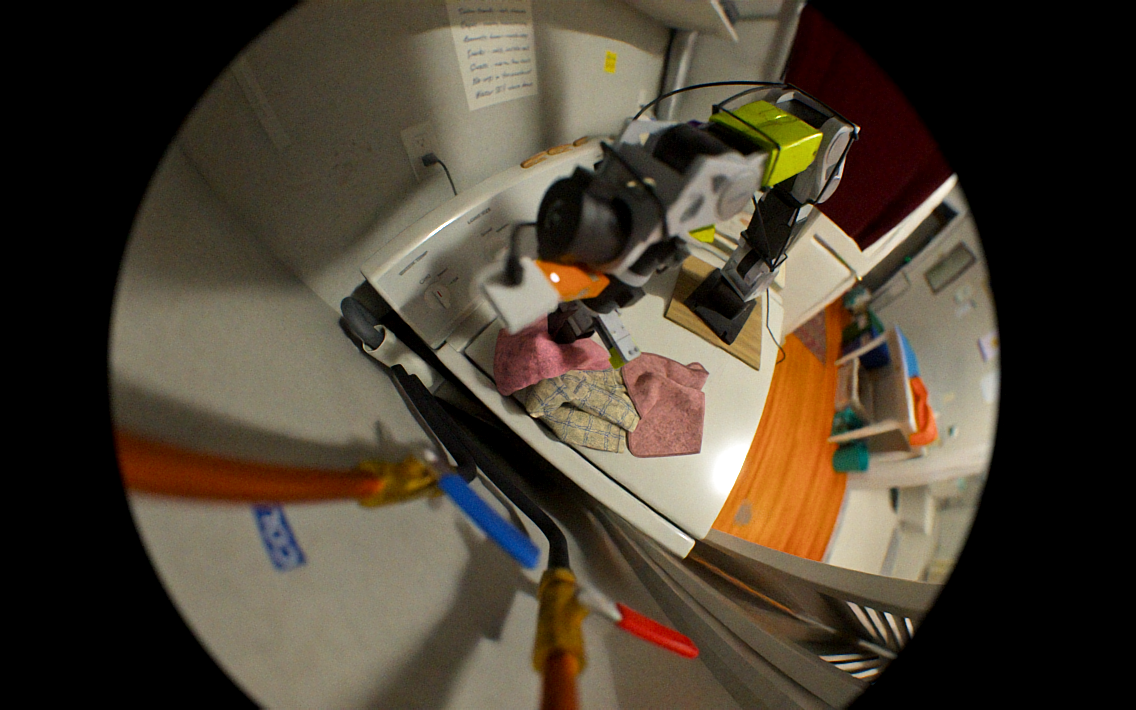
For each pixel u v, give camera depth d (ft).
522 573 0.555
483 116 1.067
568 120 1.562
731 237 1.654
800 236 2.012
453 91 0.786
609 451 1.072
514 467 2.207
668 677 0.281
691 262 1.510
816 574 0.359
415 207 1.252
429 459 0.391
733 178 0.295
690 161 0.334
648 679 0.264
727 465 1.008
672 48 1.144
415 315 1.099
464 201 1.010
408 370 1.278
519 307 0.417
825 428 3.686
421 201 1.255
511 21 0.505
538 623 0.274
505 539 0.330
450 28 0.401
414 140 0.885
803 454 3.531
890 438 2.149
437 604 0.261
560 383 0.966
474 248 1.165
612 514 3.051
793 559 0.512
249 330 0.297
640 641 0.451
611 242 0.445
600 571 0.981
